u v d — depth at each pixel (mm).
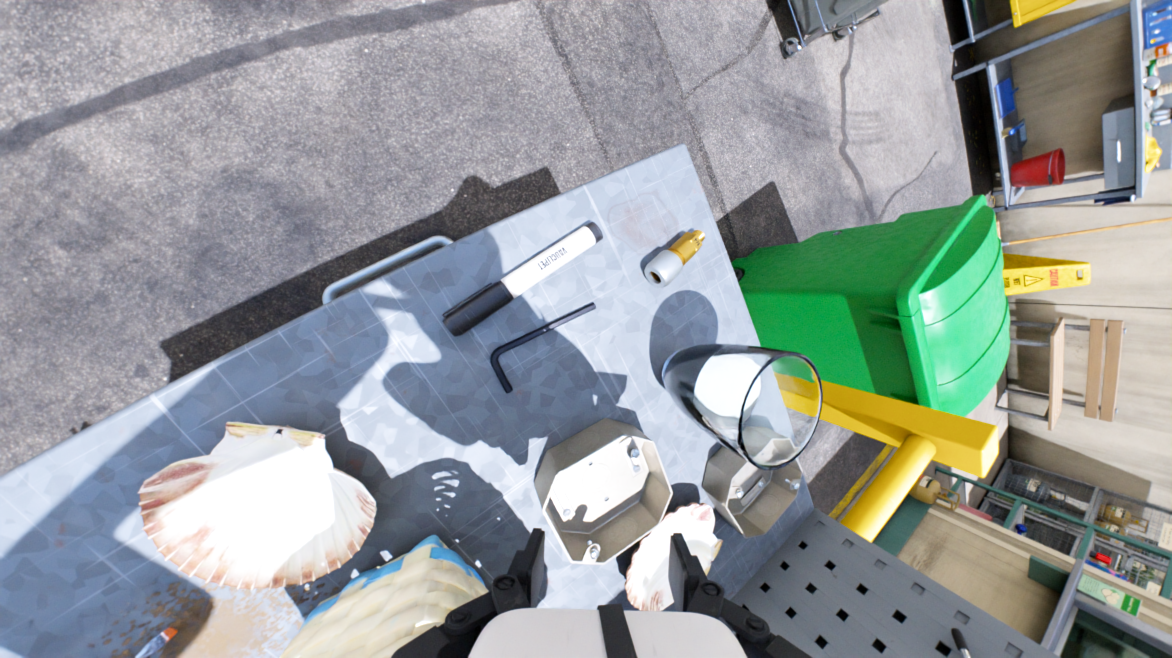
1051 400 2711
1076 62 1935
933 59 2065
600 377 281
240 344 788
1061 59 1984
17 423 608
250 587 171
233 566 171
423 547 211
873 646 299
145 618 167
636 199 279
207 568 164
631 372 293
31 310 607
